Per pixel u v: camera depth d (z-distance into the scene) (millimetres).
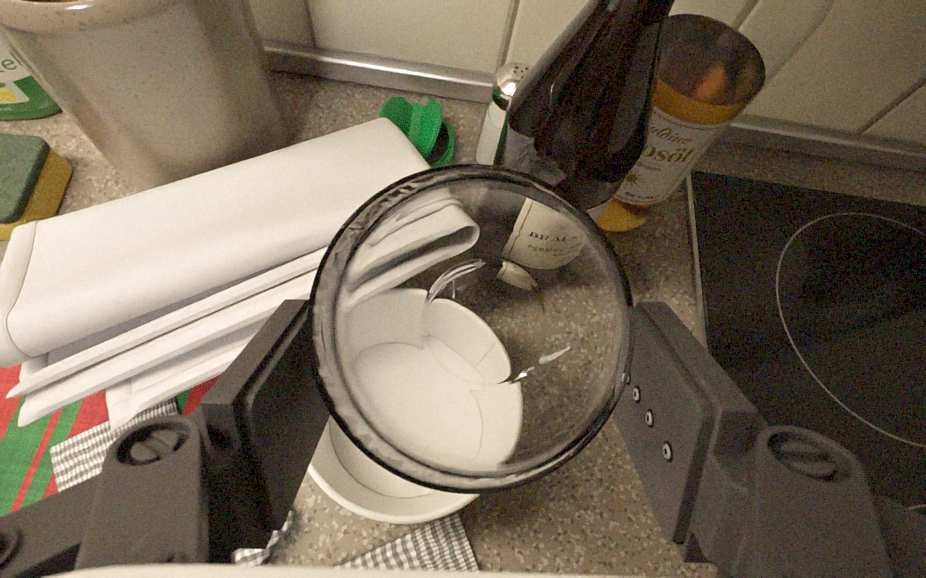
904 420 323
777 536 54
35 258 253
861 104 371
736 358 330
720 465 71
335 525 275
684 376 80
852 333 345
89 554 53
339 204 257
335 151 299
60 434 279
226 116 281
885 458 311
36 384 228
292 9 357
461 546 272
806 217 382
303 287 238
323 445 265
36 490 267
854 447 313
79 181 347
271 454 84
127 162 291
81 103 246
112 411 226
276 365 85
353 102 396
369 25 361
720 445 72
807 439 69
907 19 309
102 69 225
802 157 413
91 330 231
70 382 231
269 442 83
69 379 234
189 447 68
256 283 243
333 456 275
